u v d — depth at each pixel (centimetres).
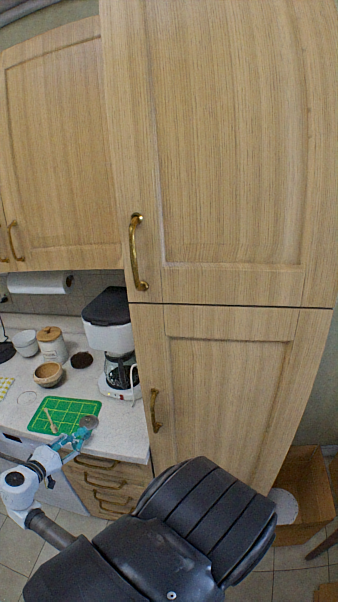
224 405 62.6
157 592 11.8
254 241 44.1
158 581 12.5
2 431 92.0
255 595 81.9
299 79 30.7
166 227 46.9
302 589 78.0
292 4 23.6
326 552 92.9
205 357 57.1
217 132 37.3
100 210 74.9
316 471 112.4
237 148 37.9
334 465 133.2
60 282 98.6
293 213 40.8
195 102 35.7
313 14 23.2
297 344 51.1
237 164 39.0
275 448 66.9
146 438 80.0
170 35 30.8
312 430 141.2
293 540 98.0
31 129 66.7
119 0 28.0
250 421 63.6
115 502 104.4
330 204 38.2
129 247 44.7
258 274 46.5
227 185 40.9
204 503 17.9
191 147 39.2
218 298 50.2
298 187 38.8
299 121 34.0
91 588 11.5
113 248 79.5
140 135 39.6
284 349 53.1
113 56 33.7
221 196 41.9
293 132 34.9
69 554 14.7
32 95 61.6
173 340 57.5
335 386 123.9
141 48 32.5
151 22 30.3
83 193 73.4
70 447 79.6
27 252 86.1
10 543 109.0
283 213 40.9
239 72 32.0
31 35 74.6
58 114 63.6
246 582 89.6
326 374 121.7
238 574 14.0
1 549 104.3
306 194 39.2
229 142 37.7
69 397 97.6
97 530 122.4
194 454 74.4
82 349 125.3
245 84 32.8
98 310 85.6
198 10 27.6
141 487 92.1
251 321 51.0
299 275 44.9
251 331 51.9
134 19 29.8
